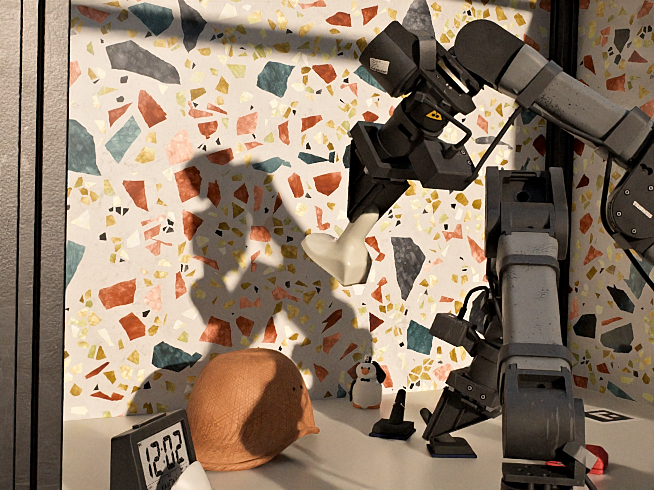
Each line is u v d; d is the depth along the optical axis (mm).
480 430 1379
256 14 1489
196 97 1445
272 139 1511
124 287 1402
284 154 1523
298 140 1534
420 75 1018
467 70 1016
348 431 1349
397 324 1645
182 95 1434
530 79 982
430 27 1653
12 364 474
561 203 966
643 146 957
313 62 1542
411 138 1034
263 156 1505
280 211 1524
